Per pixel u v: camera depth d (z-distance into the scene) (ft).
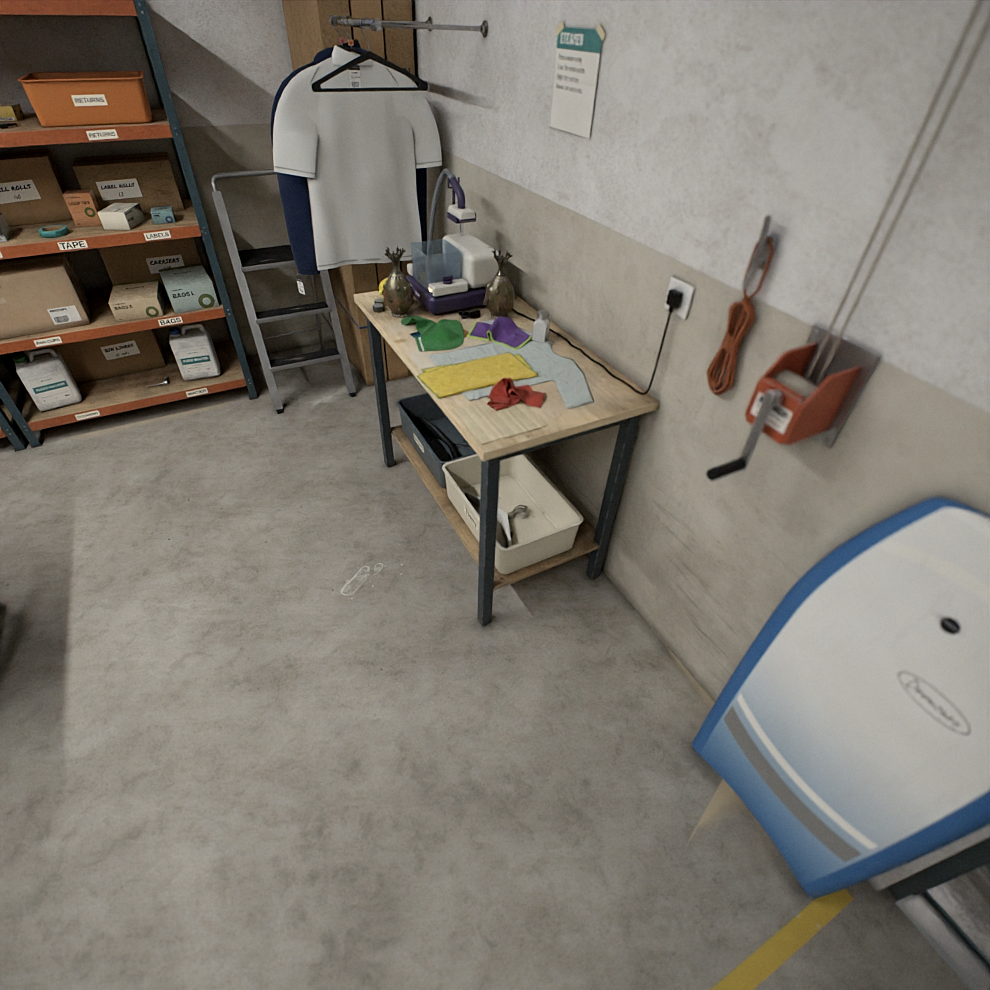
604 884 4.534
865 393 3.475
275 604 6.502
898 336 3.205
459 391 5.132
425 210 7.947
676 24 3.872
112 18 7.222
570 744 5.409
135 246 8.465
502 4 5.528
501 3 5.537
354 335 9.956
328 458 8.607
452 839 4.740
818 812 4.195
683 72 3.942
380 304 6.442
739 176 3.804
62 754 5.102
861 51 2.931
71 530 7.234
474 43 6.178
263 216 9.555
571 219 5.584
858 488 3.703
